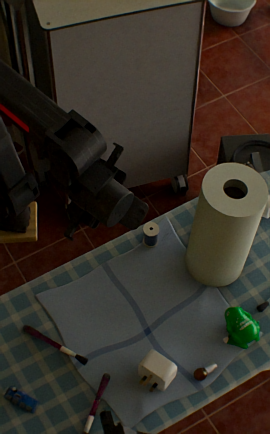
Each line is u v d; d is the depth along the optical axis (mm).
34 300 1336
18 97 1033
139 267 1376
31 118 1020
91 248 2421
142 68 1994
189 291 1348
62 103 2011
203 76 2860
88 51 1878
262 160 2252
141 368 1219
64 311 1323
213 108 2767
